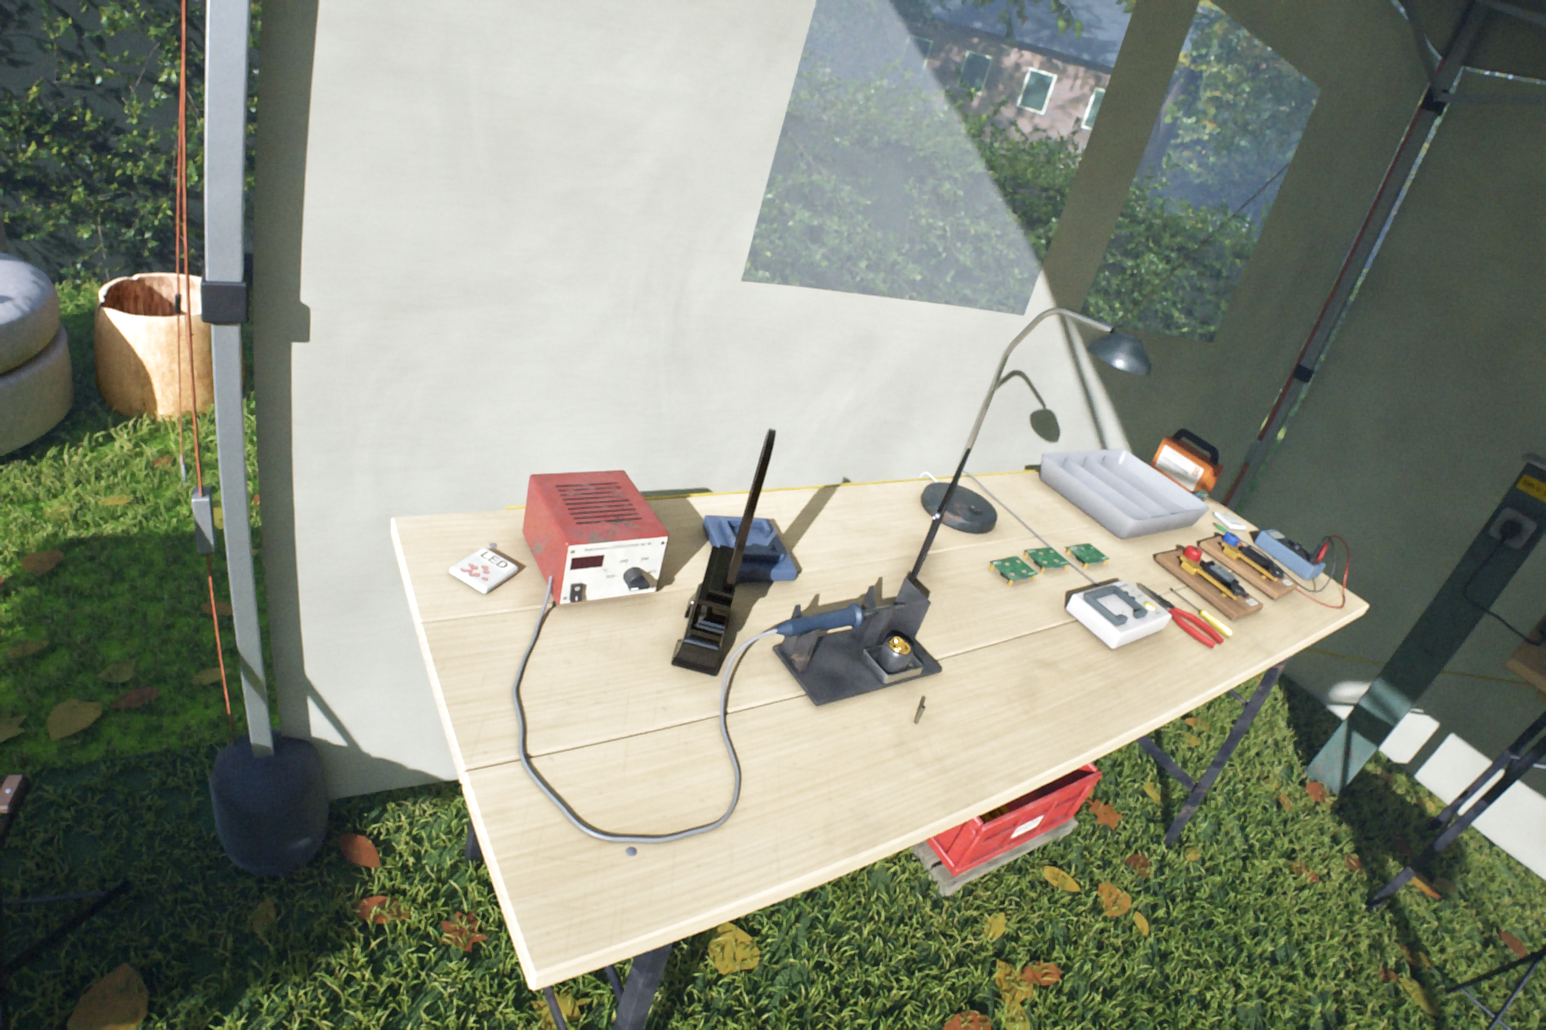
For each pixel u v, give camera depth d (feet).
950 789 2.677
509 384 3.686
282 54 2.525
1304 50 5.536
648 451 4.324
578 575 2.944
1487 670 6.854
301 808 3.838
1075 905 5.228
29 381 6.051
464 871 4.340
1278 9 5.129
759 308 4.230
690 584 3.347
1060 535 4.718
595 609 3.041
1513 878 6.460
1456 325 7.013
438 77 2.843
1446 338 7.098
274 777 3.756
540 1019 3.721
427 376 3.454
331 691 4.016
